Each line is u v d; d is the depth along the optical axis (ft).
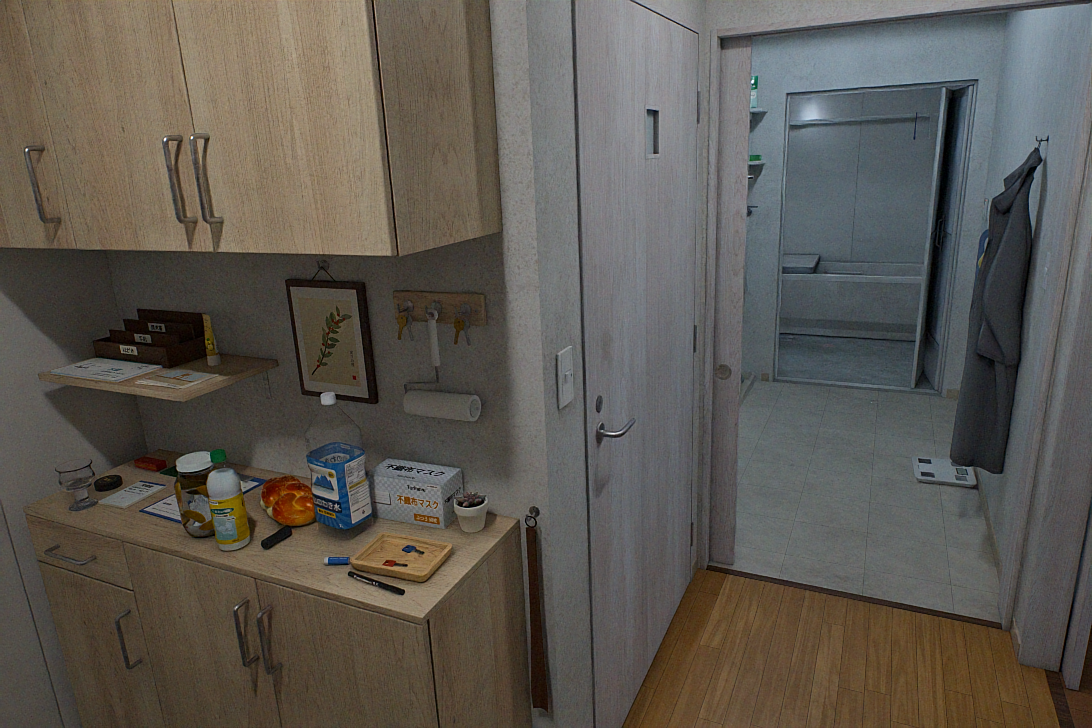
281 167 3.735
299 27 3.455
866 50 14.396
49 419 6.015
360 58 3.358
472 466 5.227
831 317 20.301
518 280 4.648
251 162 3.813
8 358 5.694
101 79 4.122
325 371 5.514
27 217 4.767
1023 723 6.918
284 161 3.716
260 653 4.873
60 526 5.538
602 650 6.306
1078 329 6.646
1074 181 6.818
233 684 5.114
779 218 15.960
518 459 5.035
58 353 6.038
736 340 8.836
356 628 4.378
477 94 4.190
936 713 7.086
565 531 5.348
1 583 5.782
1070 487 7.025
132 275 6.261
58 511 5.609
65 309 6.060
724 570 9.602
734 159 8.273
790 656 7.961
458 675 4.547
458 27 3.957
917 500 11.207
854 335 20.279
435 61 3.789
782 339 20.482
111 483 5.933
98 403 6.384
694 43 7.413
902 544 10.027
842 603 8.822
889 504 11.126
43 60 4.286
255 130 3.742
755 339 16.919
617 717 6.886
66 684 6.329
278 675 4.853
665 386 7.480
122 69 4.030
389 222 3.559
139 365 5.674
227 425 6.265
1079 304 6.591
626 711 7.150
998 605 8.586
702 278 8.608
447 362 5.069
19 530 5.873
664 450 7.654
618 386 6.116
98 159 4.316
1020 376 9.053
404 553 4.727
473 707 4.764
